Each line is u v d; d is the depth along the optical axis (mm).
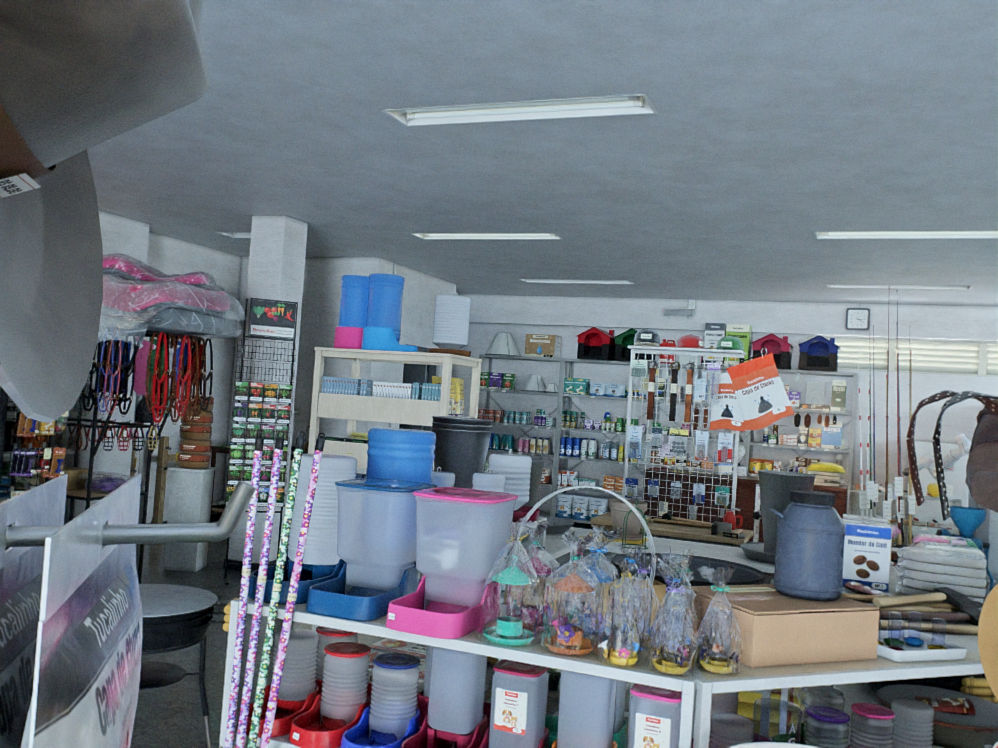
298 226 7754
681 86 3931
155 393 6032
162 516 9027
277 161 5751
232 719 2491
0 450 5267
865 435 10675
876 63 3545
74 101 339
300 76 4136
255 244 7668
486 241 8170
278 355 7585
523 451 11813
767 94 3960
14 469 5351
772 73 3715
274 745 2474
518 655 2234
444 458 3519
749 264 8455
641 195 5994
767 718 2764
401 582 2594
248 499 377
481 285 11429
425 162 5519
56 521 436
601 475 11802
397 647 3202
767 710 2765
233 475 7155
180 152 5696
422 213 7094
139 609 423
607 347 11299
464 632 2341
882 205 5833
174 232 8889
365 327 6807
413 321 10444
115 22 325
